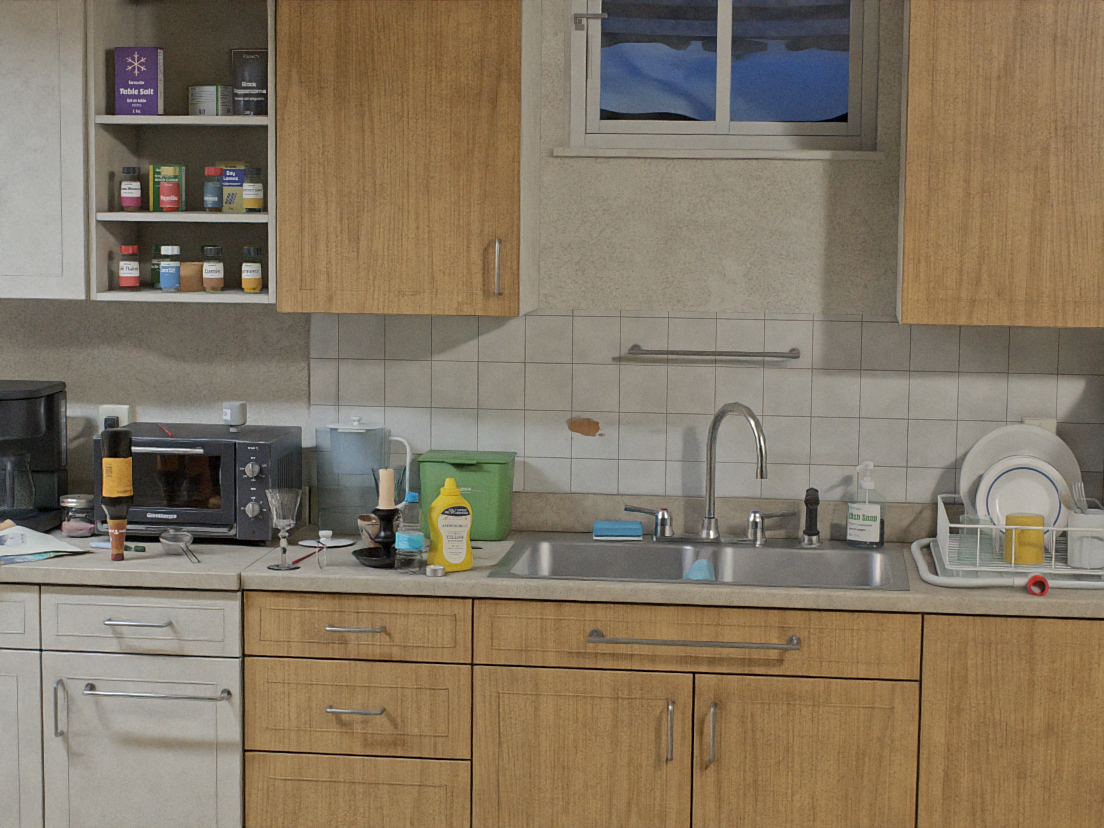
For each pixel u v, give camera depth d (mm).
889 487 4968
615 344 5008
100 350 5165
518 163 4668
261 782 4583
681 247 4973
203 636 4552
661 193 4965
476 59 4654
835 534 4981
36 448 5033
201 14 5037
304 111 4711
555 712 4490
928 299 4593
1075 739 4368
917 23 4535
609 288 5003
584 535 4997
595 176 4979
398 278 4726
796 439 4981
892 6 4858
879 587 4414
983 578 4415
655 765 4477
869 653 4399
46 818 4639
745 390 4983
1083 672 4351
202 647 4555
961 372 4920
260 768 4580
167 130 5076
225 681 4557
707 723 4454
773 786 4452
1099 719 4357
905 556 4792
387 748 4542
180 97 5064
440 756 4530
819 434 4974
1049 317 4568
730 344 4976
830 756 4431
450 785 4534
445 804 4539
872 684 4405
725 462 5007
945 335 4915
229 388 5137
